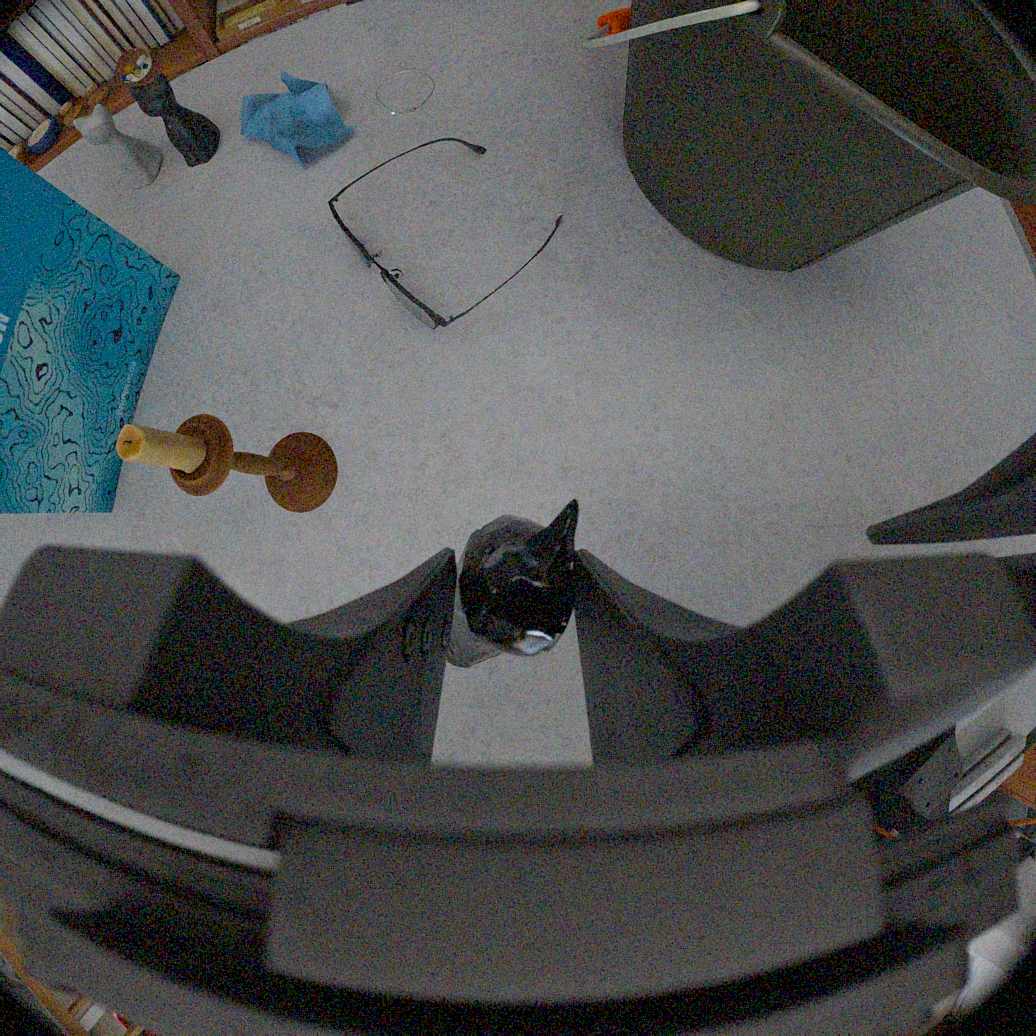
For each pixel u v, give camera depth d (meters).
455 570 0.144
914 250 0.354
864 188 0.192
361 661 0.062
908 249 0.354
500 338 0.357
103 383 0.310
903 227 0.354
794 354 0.355
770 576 0.353
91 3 0.358
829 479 0.353
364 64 0.361
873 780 0.304
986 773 0.308
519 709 0.354
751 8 0.113
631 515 0.355
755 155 0.216
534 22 0.360
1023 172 0.130
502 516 0.159
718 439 0.355
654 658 0.065
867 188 0.191
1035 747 0.846
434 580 0.109
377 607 0.084
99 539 0.359
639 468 0.355
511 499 0.356
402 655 0.083
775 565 0.353
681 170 0.280
